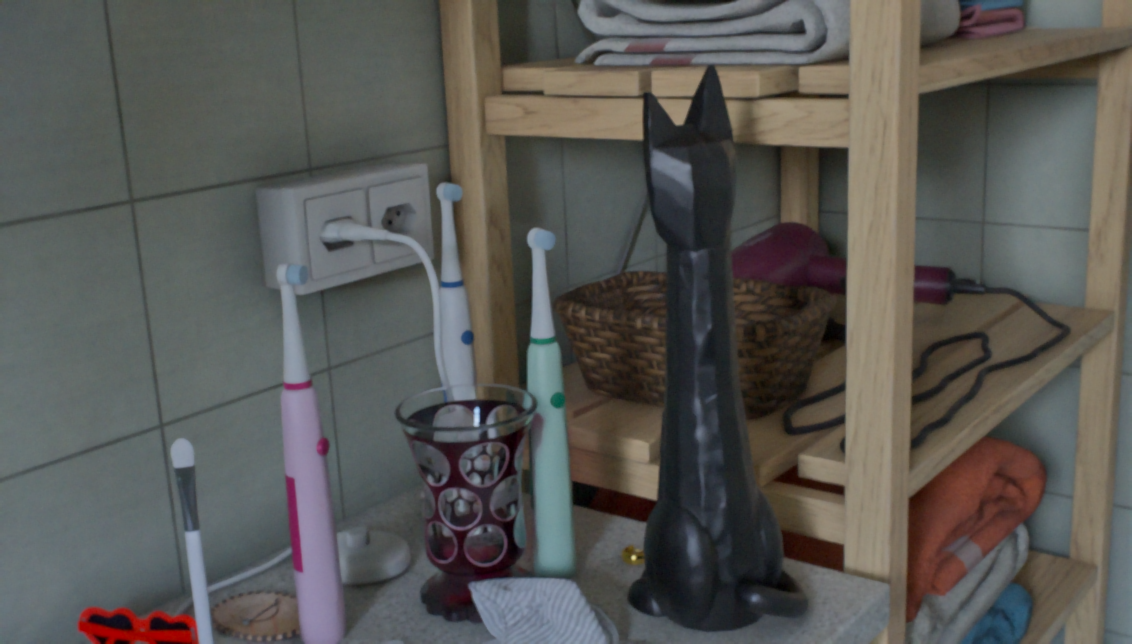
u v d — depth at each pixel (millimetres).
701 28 935
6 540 769
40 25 747
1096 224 1287
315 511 774
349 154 953
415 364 1038
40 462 781
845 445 937
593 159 1199
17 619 781
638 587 825
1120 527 1390
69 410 793
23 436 770
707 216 749
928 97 1409
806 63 886
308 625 793
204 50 840
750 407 1012
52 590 798
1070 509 1420
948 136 1405
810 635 781
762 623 799
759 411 1017
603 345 1066
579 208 1191
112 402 816
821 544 1043
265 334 910
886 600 840
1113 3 1230
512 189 1110
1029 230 1375
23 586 782
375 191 921
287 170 908
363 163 966
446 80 1017
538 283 825
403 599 854
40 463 781
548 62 1079
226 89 858
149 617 781
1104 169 1270
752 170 1444
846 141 831
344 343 972
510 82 1024
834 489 1131
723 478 774
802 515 918
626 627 802
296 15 898
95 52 778
